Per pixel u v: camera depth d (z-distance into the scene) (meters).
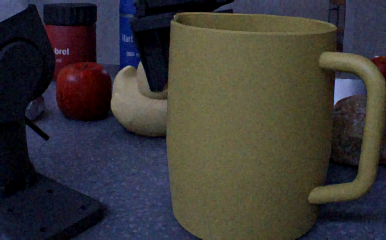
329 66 0.258
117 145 0.438
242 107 0.250
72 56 0.675
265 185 0.256
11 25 0.284
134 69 0.509
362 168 0.246
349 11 3.703
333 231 0.291
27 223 0.258
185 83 0.267
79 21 0.675
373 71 0.240
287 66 0.250
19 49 0.283
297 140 0.259
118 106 0.461
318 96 0.266
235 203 0.259
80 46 0.681
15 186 0.299
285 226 0.268
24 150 0.310
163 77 0.439
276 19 0.355
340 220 0.307
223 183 0.258
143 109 0.450
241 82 0.249
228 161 0.255
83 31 0.682
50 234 0.250
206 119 0.258
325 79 0.270
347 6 3.851
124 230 0.283
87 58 0.694
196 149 0.264
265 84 0.249
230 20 0.358
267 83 0.249
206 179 0.262
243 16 0.359
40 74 0.297
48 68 0.310
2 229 0.257
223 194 0.260
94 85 0.497
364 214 0.314
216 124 0.255
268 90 0.249
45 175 0.354
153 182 0.362
